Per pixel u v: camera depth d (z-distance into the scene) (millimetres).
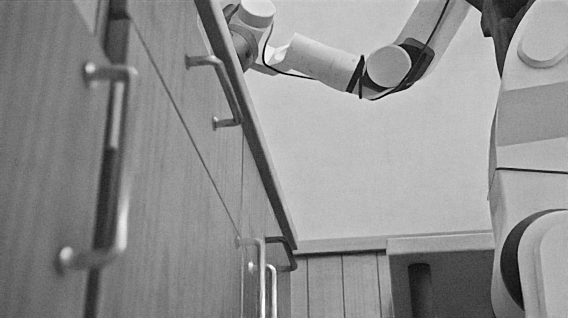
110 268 544
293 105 2446
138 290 598
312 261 2189
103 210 553
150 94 667
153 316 630
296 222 2259
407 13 2548
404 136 2340
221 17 944
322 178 2313
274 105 2456
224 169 958
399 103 2395
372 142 2346
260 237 1177
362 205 2255
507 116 1026
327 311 2117
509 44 1106
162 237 670
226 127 990
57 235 463
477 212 2196
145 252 621
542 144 1019
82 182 506
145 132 645
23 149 429
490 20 1190
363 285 2137
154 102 677
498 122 1026
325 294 2140
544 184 993
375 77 1449
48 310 445
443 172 2267
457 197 2225
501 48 1152
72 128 497
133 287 588
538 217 953
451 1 1480
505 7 1216
